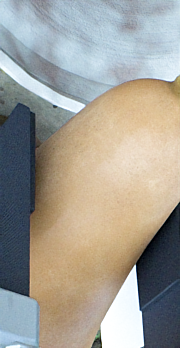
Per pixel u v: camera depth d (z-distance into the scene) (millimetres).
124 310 409
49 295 172
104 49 291
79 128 168
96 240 170
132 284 413
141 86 166
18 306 125
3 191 144
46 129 467
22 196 147
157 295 181
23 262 137
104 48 291
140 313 401
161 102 164
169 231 186
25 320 124
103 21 295
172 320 176
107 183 165
